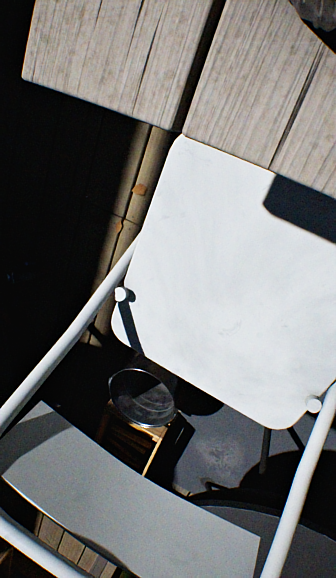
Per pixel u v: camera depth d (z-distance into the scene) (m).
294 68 0.163
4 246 1.279
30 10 0.930
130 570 0.386
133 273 0.577
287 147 0.178
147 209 1.022
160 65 0.186
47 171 1.106
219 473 1.280
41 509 0.406
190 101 0.202
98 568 1.072
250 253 0.495
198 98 0.185
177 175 0.494
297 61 0.162
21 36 0.969
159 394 1.149
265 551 0.688
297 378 0.535
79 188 1.080
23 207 1.184
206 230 0.507
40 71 0.212
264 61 0.167
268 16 0.159
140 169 0.988
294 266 0.478
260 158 0.185
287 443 1.123
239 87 0.176
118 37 0.188
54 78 0.210
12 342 1.190
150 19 0.178
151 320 0.596
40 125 1.051
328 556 0.652
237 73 0.174
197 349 0.583
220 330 0.555
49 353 0.502
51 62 0.207
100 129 0.997
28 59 0.212
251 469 1.218
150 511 0.456
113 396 1.053
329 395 0.521
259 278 0.503
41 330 1.360
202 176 0.481
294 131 0.174
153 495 0.477
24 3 0.928
